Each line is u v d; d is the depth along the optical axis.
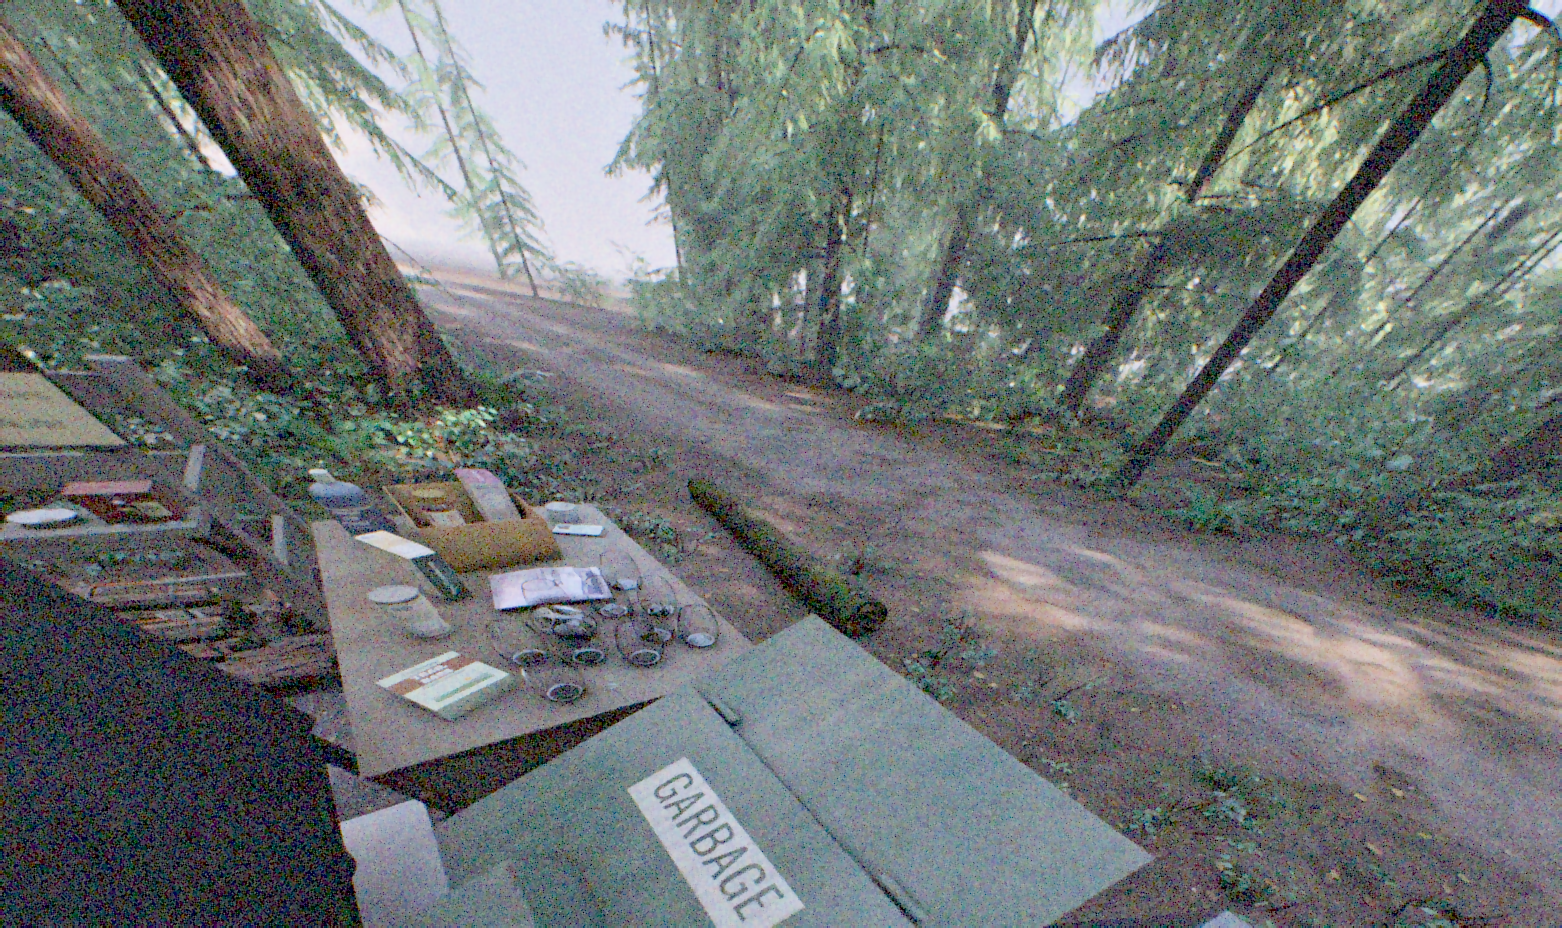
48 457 1.402
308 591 1.481
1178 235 5.661
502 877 0.425
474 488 1.021
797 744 0.553
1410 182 8.040
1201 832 1.811
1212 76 5.884
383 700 0.710
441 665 0.735
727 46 9.453
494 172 16.886
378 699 0.710
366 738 0.653
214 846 0.532
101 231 4.283
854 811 0.495
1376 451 5.382
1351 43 4.327
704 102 9.593
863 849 0.472
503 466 3.591
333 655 1.764
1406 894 1.618
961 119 6.591
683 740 0.569
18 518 1.020
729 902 0.455
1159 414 7.569
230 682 0.769
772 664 0.625
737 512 3.283
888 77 5.918
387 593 0.759
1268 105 5.863
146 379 1.370
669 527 3.347
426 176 8.062
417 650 0.806
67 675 0.523
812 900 0.437
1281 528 5.543
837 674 0.591
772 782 0.510
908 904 0.417
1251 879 1.610
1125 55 4.382
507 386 5.748
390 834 1.196
